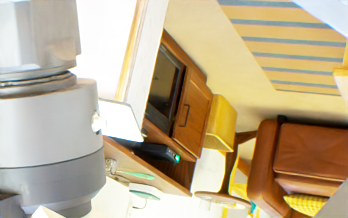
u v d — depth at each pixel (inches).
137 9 83.46
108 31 83.96
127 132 94.95
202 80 177.08
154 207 206.80
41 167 18.30
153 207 206.19
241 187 257.33
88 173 18.88
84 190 18.83
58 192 18.50
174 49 160.00
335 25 6.63
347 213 4.65
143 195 178.36
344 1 5.82
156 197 178.41
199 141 179.54
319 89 171.58
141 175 164.77
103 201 179.23
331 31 137.57
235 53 162.23
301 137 190.65
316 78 164.75
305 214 214.73
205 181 240.16
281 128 194.12
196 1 139.67
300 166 189.53
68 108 18.25
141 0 83.52
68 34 19.49
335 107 182.57
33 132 18.10
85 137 18.69
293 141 191.42
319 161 187.66
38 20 17.79
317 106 185.32
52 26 18.54
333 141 186.87
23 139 18.15
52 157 18.29
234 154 221.20
